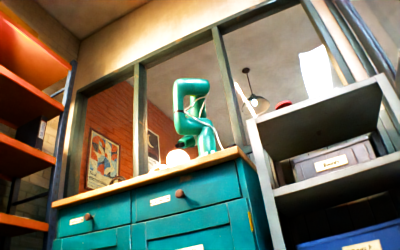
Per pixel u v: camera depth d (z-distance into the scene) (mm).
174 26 2268
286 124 1070
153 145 3684
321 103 972
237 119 1616
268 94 4215
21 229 1382
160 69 3477
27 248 1669
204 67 3550
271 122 1042
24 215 1731
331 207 1209
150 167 3444
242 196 894
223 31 2095
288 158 1363
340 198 1066
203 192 954
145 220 1008
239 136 1563
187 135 1289
